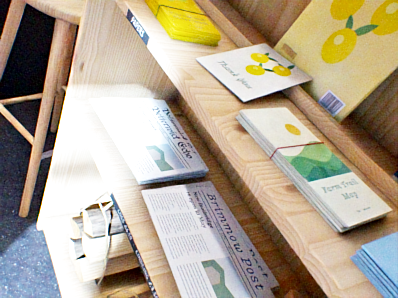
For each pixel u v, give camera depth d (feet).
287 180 1.597
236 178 3.238
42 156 4.177
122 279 4.118
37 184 4.909
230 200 3.103
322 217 1.500
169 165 2.943
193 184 2.984
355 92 2.092
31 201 4.693
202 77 2.007
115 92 3.496
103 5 2.870
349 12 2.184
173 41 2.203
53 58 3.577
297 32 2.390
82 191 4.294
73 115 3.468
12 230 4.334
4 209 4.489
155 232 2.577
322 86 2.225
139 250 2.429
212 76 2.060
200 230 2.626
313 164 1.651
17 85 5.669
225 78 2.047
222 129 1.702
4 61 4.084
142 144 3.008
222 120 1.760
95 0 2.817
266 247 2.867
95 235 3.651
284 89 2.233
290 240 1.412
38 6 3.290
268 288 2.485
